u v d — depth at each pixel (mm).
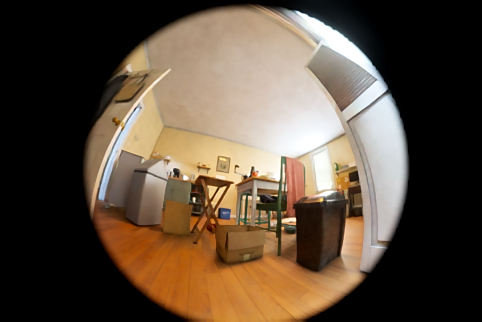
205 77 1620
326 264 403
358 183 1919
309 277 330
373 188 312
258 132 3329
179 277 295
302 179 984
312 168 3848
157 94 1784
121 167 912
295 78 1520
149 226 815
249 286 321
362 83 315
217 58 1263
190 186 2402
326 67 567
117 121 519
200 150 3304
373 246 217
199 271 392
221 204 3081
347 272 257
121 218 649
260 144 3992
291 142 3660
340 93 508
